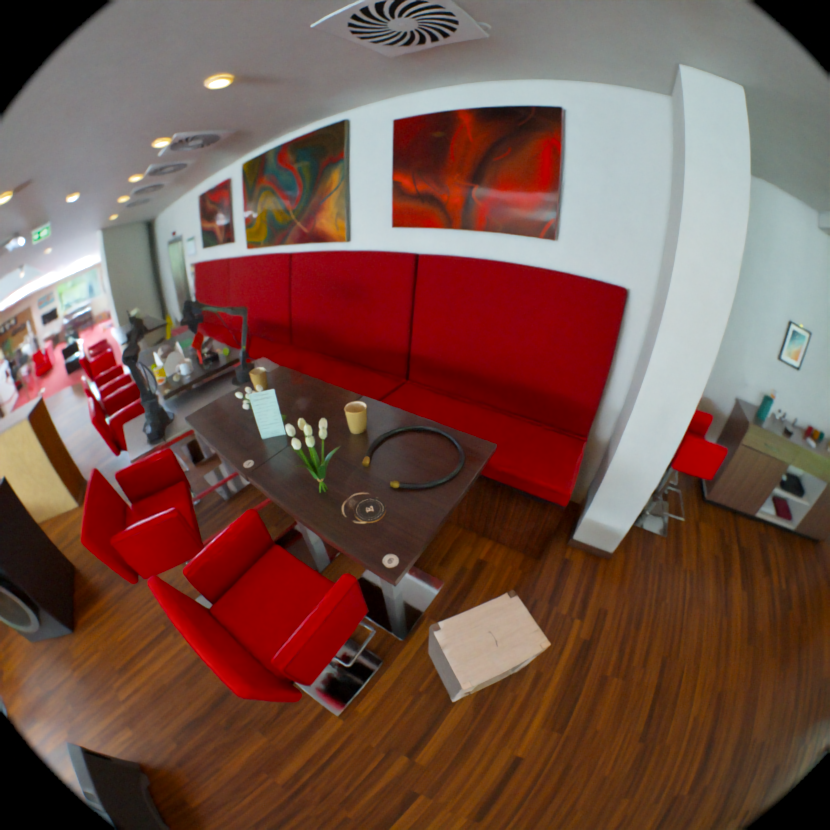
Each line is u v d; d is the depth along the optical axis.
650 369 1.219
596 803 0.515
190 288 4.224
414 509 0.927
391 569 0.755
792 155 0.470
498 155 1.373
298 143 1.903
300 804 0.558
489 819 0.555
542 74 0.961
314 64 0.864
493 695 1.160
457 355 2.017
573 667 1.242
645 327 1.475
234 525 0.860
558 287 1.556
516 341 1.786
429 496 0.972
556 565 1.817
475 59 0.906
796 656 0.667
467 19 0.552
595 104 0.982
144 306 4.612
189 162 1.854
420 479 1.033
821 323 1.151
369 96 1.399
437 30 0.653
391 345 2.260
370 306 2.232
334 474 1.036
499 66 0.954
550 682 1.189
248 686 0.437
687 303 0.999
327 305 2.447
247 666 0.538
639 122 0.921
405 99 1.425
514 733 0.970
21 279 2.639
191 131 1.222
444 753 0.899
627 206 1.220
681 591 1.503
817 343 1.240
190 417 1.277
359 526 0.866
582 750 0.820
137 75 0.335
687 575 1.594
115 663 0.838
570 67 0.815
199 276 3.599
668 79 0.585
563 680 1.187
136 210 2.878
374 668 1.273
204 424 1.236
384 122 1.581
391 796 0.681
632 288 1.421
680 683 0.981
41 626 0.585
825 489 1.221
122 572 0.730
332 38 0.653
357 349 2.440
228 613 0.745
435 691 1.189
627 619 1.430
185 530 0.901
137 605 1.246
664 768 0.554
